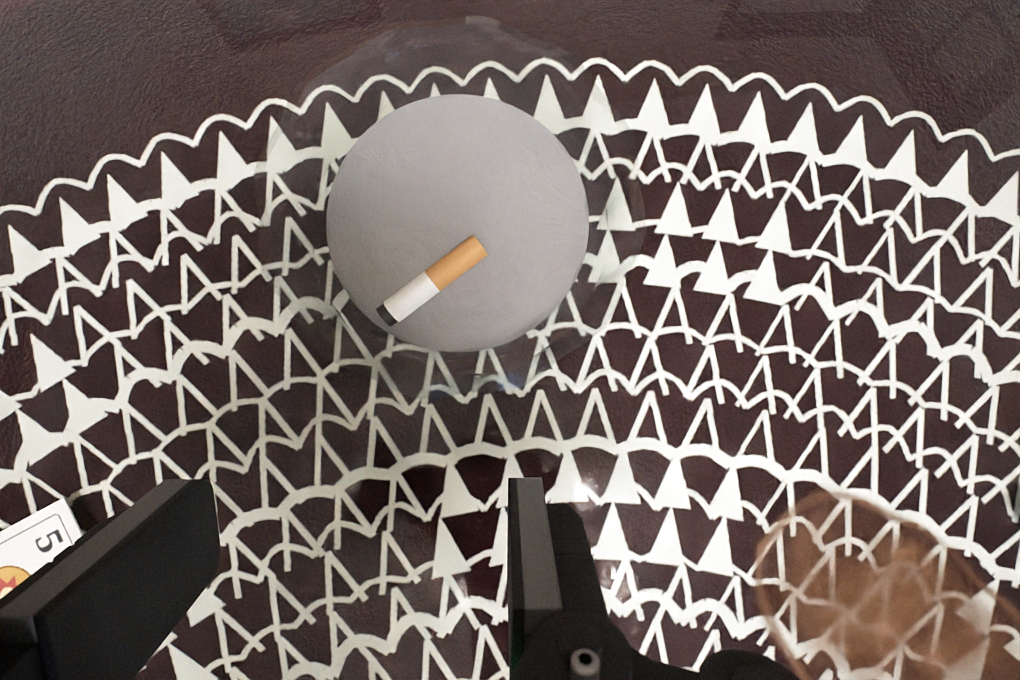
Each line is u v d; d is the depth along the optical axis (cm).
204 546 9.9
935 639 16.6
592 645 5.8
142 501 8.9
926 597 16.7
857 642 16.5
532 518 8.6
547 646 5.9
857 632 16.6
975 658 16.6
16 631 6.4
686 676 6.2
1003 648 16.6
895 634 16.6
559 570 7.9
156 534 8.5
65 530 16.4
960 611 16.7
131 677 7.9
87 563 7.4
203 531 9.8
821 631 16.6
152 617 8.4
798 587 16.7
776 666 5.7
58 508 16.5
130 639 7.9
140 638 8.1
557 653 5.9
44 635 6.5
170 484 9.5
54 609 6.5
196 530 9.6
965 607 16.7
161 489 9.3
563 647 5.8
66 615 6.7
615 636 6.1
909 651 16.6
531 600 6.8
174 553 8.9
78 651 6.9
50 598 6.7
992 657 16.6
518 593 6.9
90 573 7.2
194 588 9.5
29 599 6.7
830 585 16.7
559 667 5.7
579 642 5.8
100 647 7.3
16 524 16.4
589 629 6.0
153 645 8.4
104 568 7.4
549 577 7.2
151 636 8.4
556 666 5.7
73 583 7.0
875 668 16.5
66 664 6.7
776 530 16.8
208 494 10.0
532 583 7.1
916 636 16.6
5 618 6.4
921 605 16.7
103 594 7.3
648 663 6.3
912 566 16.8
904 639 16.6
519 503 9.1
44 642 6.5
